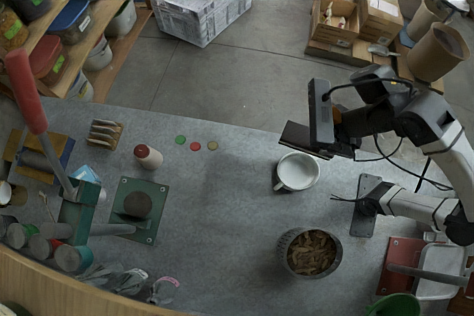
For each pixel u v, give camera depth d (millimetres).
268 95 1770
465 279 374
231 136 799
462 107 1823
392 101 372
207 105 1741
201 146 789
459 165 324
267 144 795
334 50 1759
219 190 759
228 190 760
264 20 1944
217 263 708
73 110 812
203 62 1825
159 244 716
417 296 559
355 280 699
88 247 702
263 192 760
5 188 690
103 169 765
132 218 684
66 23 1113
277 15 1963
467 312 543
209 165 776
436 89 1721
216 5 1582
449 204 437
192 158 780
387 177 779
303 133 598
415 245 714
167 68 1809
